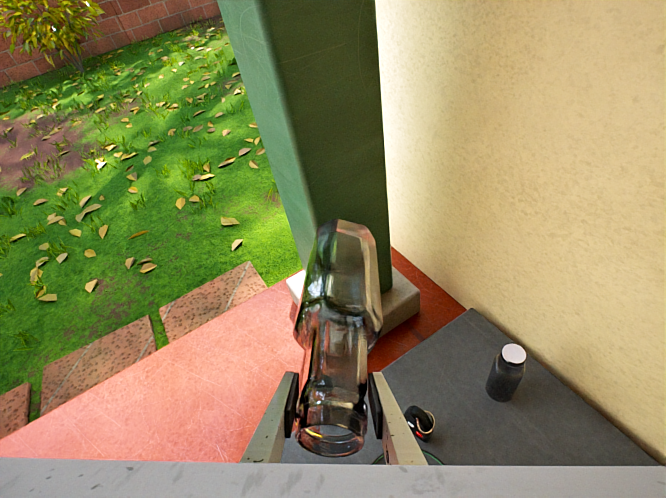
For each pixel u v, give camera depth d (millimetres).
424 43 415
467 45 368
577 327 423
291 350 616
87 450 555
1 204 2702
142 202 2452
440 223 562
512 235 443
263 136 424
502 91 359
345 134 371
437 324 603
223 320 686
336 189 407
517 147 376
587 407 443
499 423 448
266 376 591
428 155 507
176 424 560
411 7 405
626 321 363
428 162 515
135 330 1688
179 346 662
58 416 604
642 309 342
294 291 629
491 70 358
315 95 330
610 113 286
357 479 58
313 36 299
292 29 287
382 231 493
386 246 517
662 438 393
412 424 431
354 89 347
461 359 513
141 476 58
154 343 1623
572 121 314
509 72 343
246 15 293
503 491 55
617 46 260
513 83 345
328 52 313
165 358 649
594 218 340
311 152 362
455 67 394
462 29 363
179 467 61
